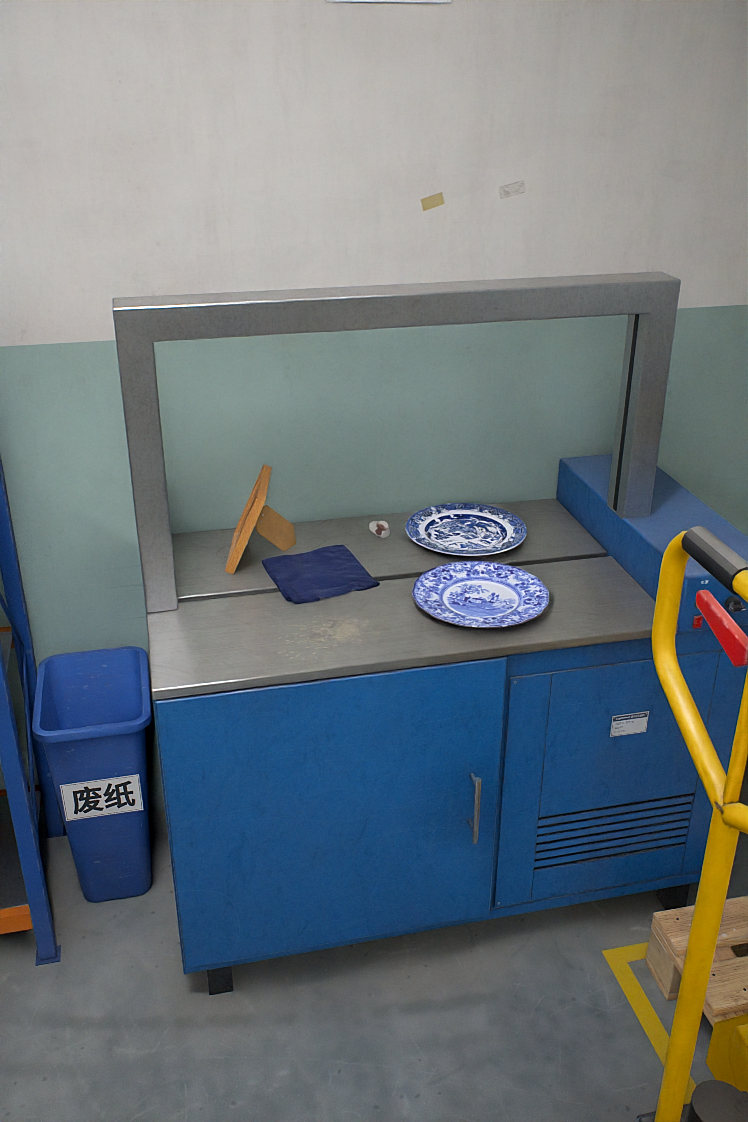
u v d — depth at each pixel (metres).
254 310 1.735
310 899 1.992
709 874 1.265
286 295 1.766
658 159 2.163
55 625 2.317
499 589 2.007
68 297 2.018
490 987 2.127
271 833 1.899
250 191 2.008
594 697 1.951
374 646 1.833
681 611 1.891
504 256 2.179
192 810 1.835
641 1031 2.034
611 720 1.986
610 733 1.998
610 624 1.903
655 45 2.060
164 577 1.912
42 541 2.224
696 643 1.956
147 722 2.121
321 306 1.757
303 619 1.917
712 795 1.242
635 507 2.079
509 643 1.843
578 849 2.121
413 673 1.814
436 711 1.862
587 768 2.026
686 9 2.043
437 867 2.030
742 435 2.508
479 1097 1.907
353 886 2.002
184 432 2.189
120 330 1.699
